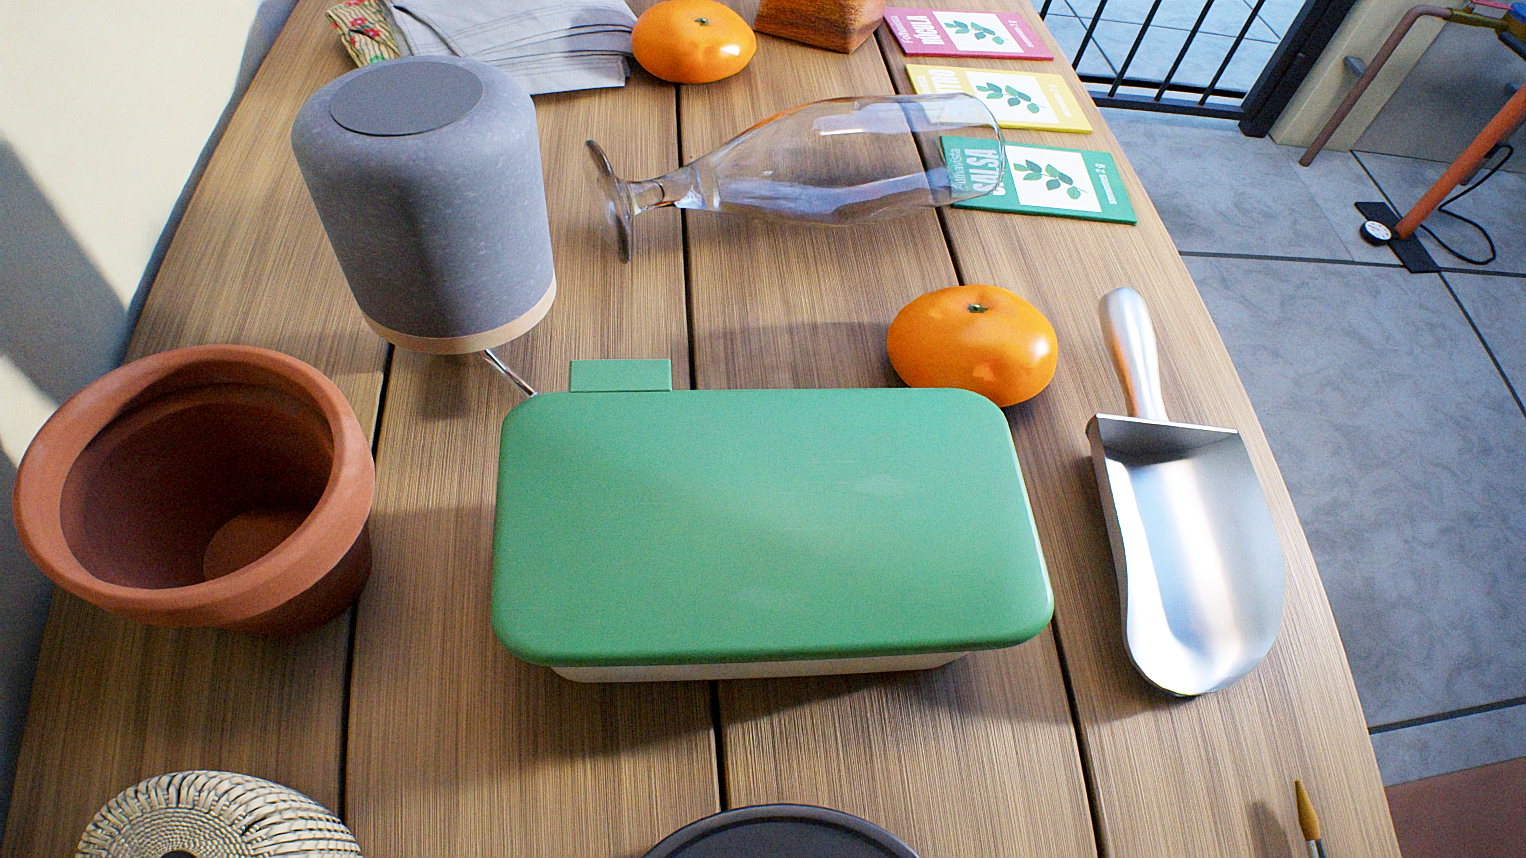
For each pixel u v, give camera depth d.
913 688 0.344
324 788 0.302
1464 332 1.665
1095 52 2.150
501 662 0.338
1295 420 1.487
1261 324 1.614
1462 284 1.757
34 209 0.337
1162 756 0.332
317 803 0.277
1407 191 1.936
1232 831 0.313
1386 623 1.267
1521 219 1.940
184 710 0.312
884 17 0.617
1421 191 1.945
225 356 0.293
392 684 0.328
